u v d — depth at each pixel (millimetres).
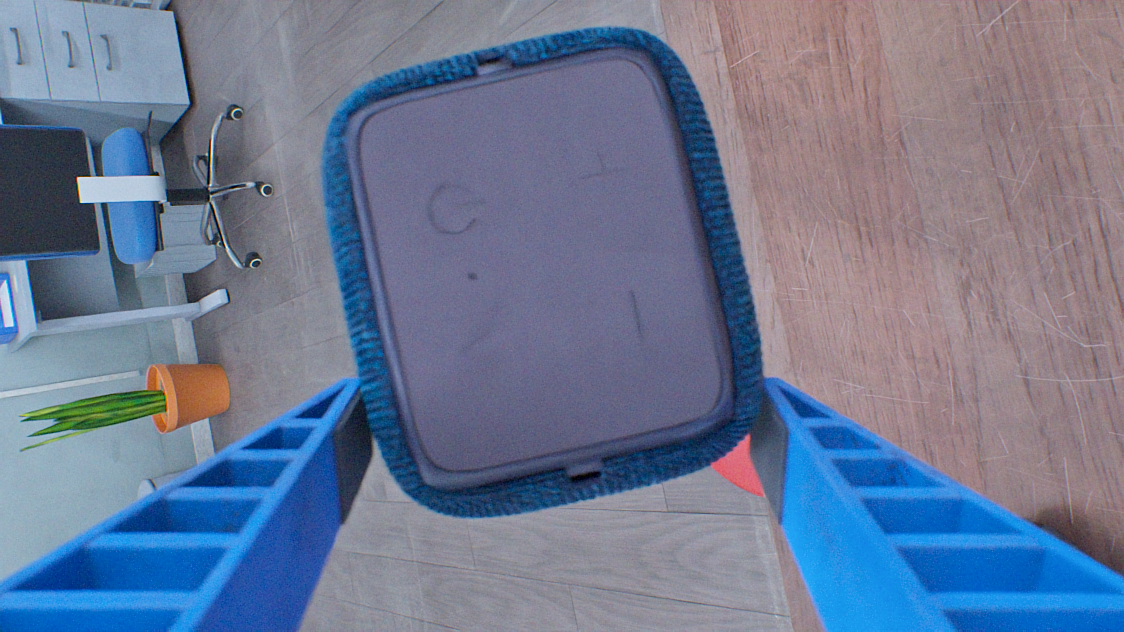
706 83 593
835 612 122
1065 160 428
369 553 2770
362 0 2378
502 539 2164
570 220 146
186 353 3886
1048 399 447
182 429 3831
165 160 3930
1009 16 439
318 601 3152
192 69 3505
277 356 3173
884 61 493
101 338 3683
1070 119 424
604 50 148
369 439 171
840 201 525
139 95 3365
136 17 3410
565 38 153
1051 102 429
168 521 123
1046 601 96
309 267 2861
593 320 145
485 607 2265
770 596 1524
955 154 469
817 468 131
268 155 3012
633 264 145
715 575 1620
